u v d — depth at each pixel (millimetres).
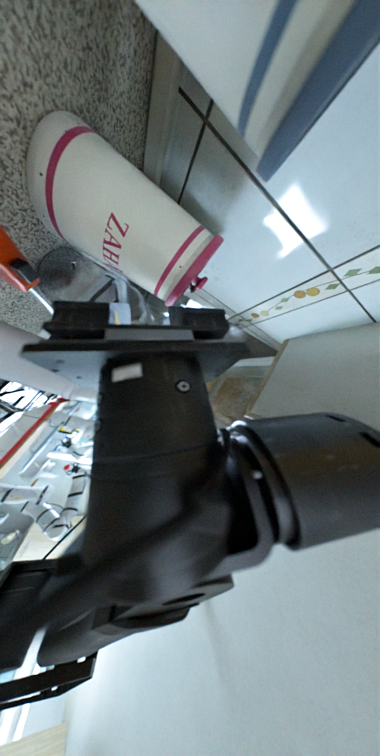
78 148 112
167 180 218
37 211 137
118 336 72
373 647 481
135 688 839
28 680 127
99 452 62
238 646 671
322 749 450
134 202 128
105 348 68
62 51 94
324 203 184
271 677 573
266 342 540
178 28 56
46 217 140
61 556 55
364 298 272
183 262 153
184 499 52
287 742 489
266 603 686
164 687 760
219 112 153
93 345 68
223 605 782
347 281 255
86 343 68
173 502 51
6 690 122
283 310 368
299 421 82
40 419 1243
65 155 112
